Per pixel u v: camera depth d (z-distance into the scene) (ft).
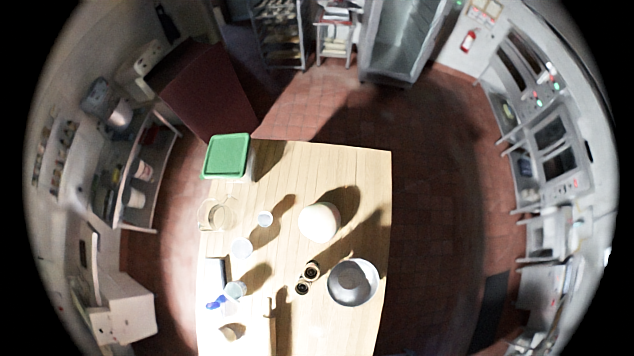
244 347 1.817
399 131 6.399
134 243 4.833
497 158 6.117
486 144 6.342
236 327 1.940
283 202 2.587
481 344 3.291
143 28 3.455
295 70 7.467
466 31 4.966
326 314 2.066
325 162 2.783
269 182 2.682
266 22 4.998
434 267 4.810
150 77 3.058
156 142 5.776
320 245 2.394
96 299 1.368
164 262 4.729
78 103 1.758
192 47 3.370
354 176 2.712
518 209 4.669
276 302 2.118
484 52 5.508
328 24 5.272
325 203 2.415
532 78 3.105
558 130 2.660
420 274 4.766
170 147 5.675
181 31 5.887
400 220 5.358
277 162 2.785
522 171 5.052
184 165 5.979
